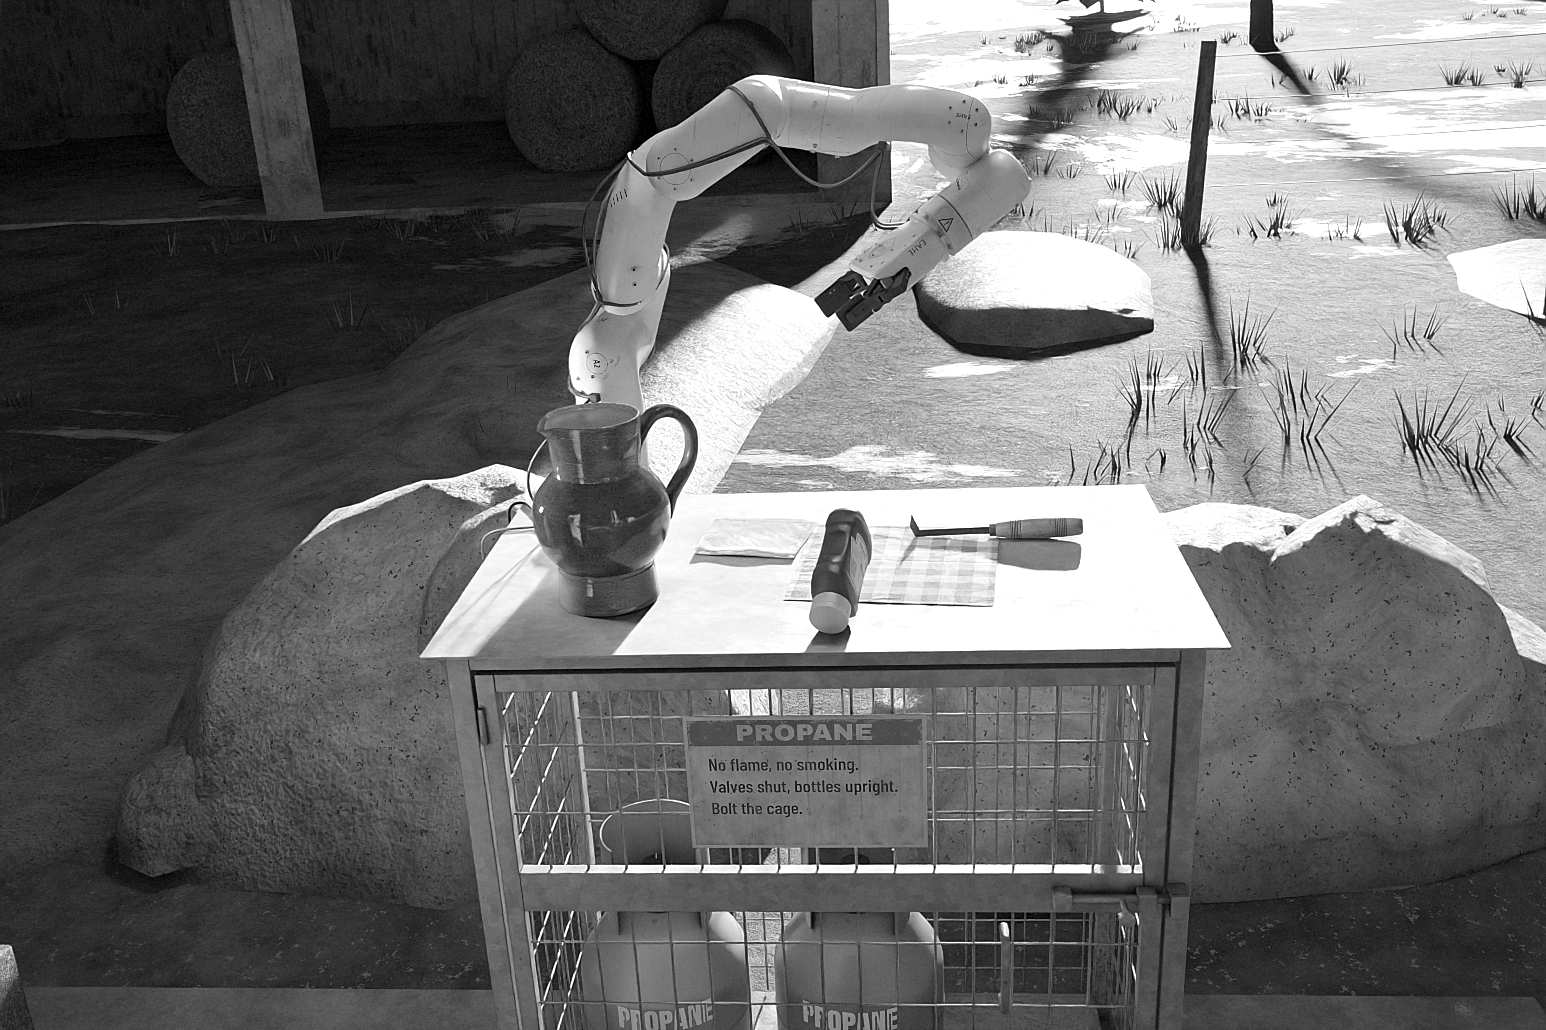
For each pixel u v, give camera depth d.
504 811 1.792
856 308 1.731
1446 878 2.783
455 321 7.047
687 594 1.826
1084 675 1.668
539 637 1.724
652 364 5.957
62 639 3.848
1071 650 1.625
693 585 1.853
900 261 1.733
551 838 2.180
